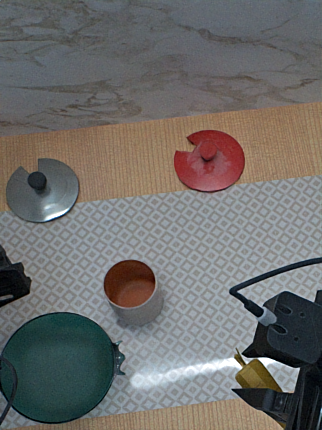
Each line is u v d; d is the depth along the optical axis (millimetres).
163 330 944
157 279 903
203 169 1005
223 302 958
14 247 980
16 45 860
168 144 1035
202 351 936
